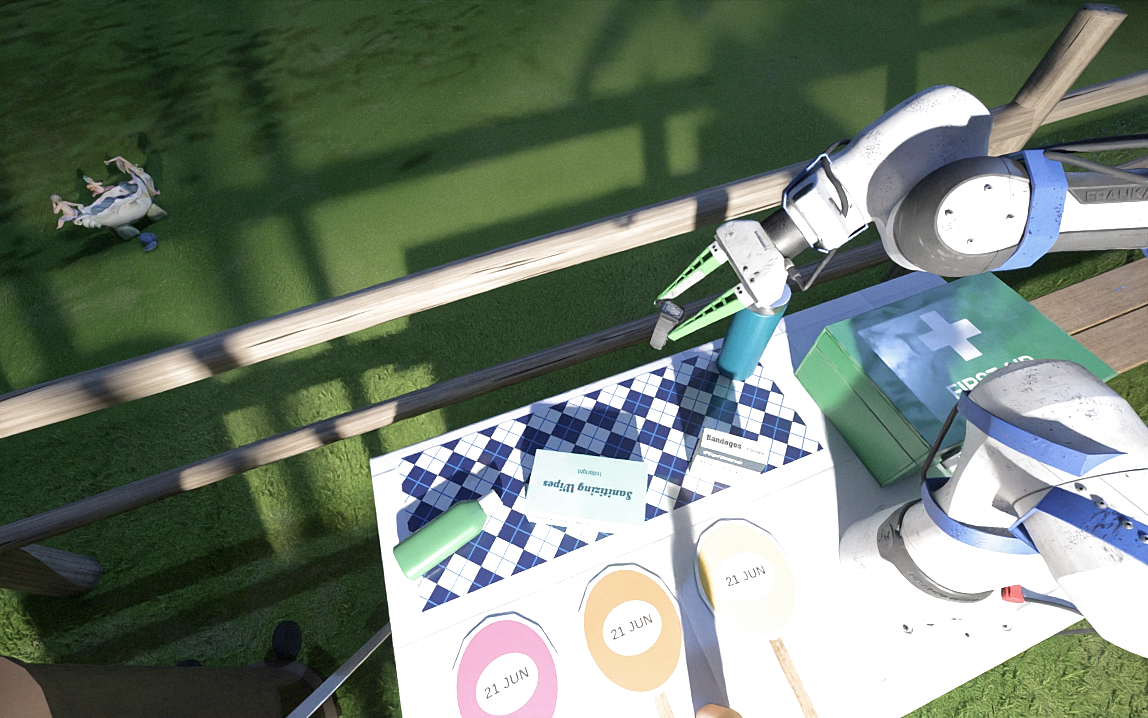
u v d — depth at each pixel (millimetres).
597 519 671
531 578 687
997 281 786
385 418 1313
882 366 700
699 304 1488
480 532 726
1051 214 367
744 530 710
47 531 1165
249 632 1324
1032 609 640
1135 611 332
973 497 465
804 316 944
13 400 868
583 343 1422
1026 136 1310
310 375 1797
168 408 1758
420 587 685
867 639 628
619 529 693
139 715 727
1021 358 698
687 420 822
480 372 1387
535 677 615
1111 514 350
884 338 728
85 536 1480
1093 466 365
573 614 658
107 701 700
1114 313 1282
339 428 1287
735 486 749
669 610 653
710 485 754
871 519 680
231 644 1290
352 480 1557
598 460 722
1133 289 1327
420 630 654
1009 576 468
